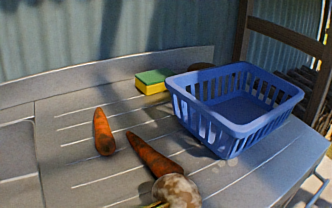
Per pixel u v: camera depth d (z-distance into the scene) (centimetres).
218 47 77.4
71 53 53.2
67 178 31.9
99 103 51.4
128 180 32.8
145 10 57.5
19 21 41.9
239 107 51.5
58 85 52.9
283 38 57.8
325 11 104.2
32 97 50.4
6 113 45.6
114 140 38.0
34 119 46.1
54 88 52.6
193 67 61.8
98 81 58.3
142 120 46.4
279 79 46.7
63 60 54.2
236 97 55.7
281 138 41.9
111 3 52.6
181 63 69.1
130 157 37.1
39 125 42.8
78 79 55.0
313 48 49.0
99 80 58.3
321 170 129.2
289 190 30.4
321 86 48.6
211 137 41.9
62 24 49.2
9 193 43.4
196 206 24.2
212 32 72.6
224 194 30.7
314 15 105.4
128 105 51.1
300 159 36.1
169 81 41.9
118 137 41.4
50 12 45.1
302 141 40.8
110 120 45.9
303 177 33.8
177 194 24.1
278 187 30.9
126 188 31.4
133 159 36.8
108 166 35.0
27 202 42.6
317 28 115.5
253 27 67.4
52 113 46.9
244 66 54.1
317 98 50.6
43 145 37.8
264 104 51.1
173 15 63.2
